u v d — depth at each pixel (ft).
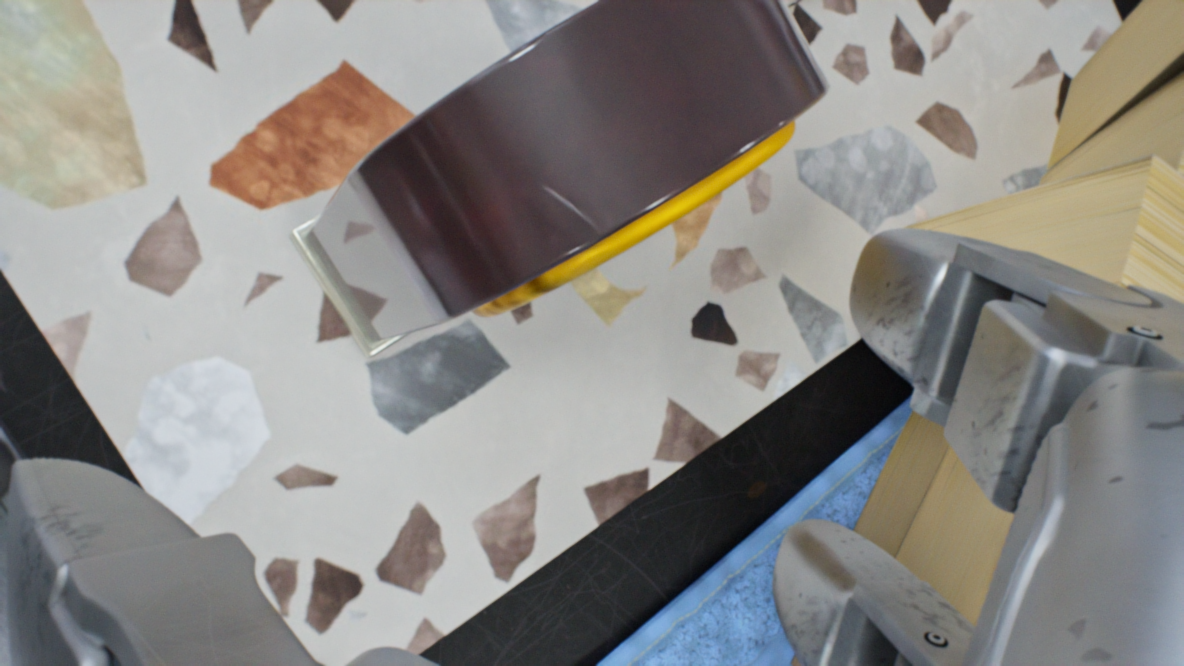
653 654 1.107
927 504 1.042
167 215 0.964
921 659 0.489
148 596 0.265
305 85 1.016
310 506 0.996
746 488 1.176
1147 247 0.913
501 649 1.062
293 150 1.008
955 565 0.953
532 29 1.106
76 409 0.932
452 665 1.043
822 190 1.229
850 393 1.235
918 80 1.290
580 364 1.105
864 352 1.245
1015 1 1.355
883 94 1.269
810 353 1.210
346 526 1.007
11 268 0.914
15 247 0.916
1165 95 1.068
